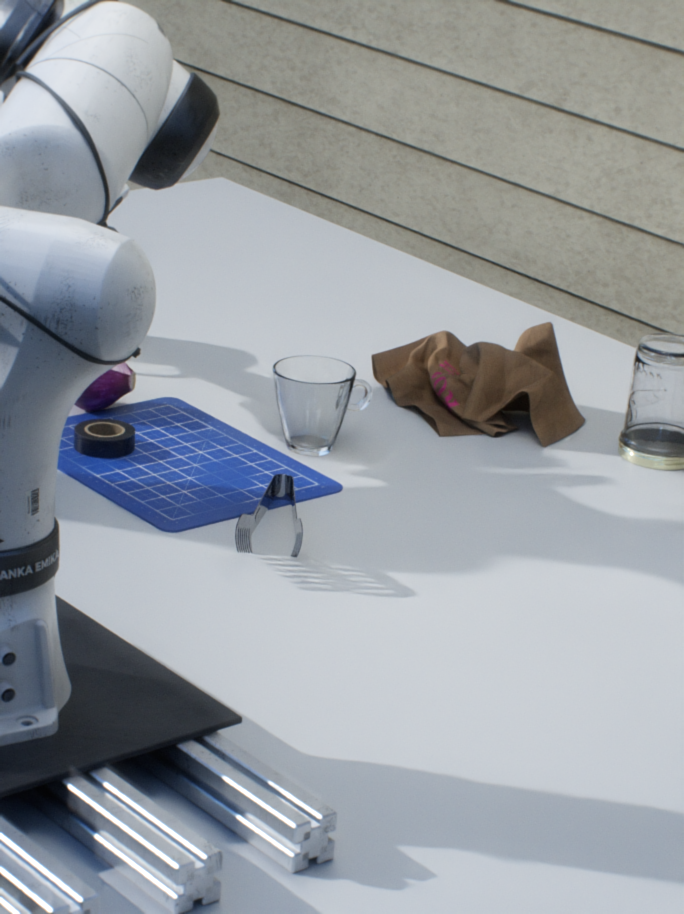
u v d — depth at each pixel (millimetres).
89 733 1914
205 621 2217
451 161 3373
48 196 1894
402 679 2138
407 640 2210
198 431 2634
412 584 2320
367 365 2869
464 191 3359
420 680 2139
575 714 2100
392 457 2611
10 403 1817
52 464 1881
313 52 3547
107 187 1905
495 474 2587
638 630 2261
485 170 3307
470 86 3315
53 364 1801
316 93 3550
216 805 1893
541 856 1882
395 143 3453
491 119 3291
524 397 2734
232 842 1870
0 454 1839
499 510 2498
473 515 2482
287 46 3588
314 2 3517
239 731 2032
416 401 2762
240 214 3398
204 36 3729
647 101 3068
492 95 3286
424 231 3424
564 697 2128
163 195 3458
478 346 2720
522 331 3020
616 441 2699
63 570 2296
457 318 3049
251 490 2495
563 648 2216
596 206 3163
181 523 2407
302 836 1826
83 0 2079
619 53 3095
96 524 2398
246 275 3150
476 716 2085
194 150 2088
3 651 1878
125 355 1817
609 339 3015
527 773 2000
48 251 1782
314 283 3138
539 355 2754
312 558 2359
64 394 1829
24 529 1876
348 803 1936
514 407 2739
